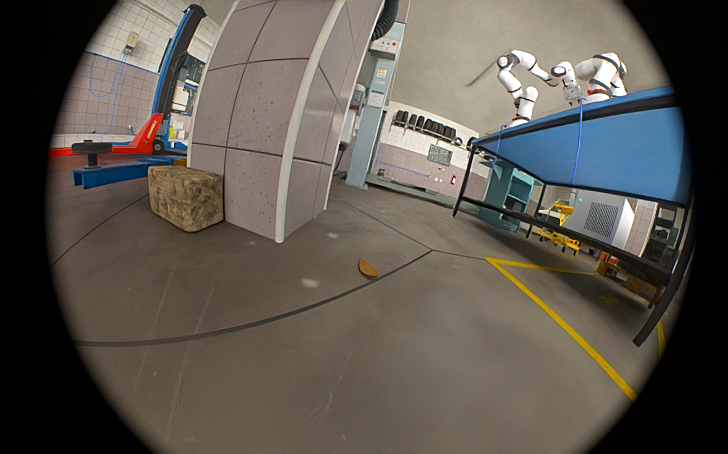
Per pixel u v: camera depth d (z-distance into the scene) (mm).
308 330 133
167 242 140
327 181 531
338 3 159
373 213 715
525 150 856
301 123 250
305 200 377
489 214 1754
